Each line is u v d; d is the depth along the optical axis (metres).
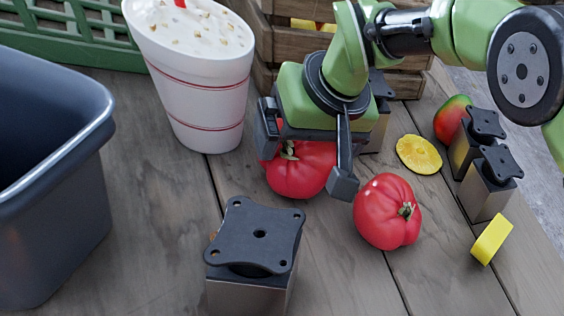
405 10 0.306
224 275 0.324
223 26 0.408
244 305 0.355
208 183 0.448
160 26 0.370
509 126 2.386
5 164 0.335
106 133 0.305
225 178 0.461
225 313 0.361
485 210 0.593
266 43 0.494
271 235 0.336
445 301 0.506
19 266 0.294
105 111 0.300
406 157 0.618
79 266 0.357
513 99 0.242
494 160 0.560
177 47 0.369
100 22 0.445
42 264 0.312
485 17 0.247
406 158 0.617
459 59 0.280
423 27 0.269
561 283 0.634
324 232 0.479
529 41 0.222
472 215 0.600
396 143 0.636
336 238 0.482
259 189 0.472
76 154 0.286
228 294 0.340
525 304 0.569
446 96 0.792
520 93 0.238
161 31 0.369
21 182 0.254
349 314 0.435
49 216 0.302
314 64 0.382
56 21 0.483
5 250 0.280
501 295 0.557
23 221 0.281
